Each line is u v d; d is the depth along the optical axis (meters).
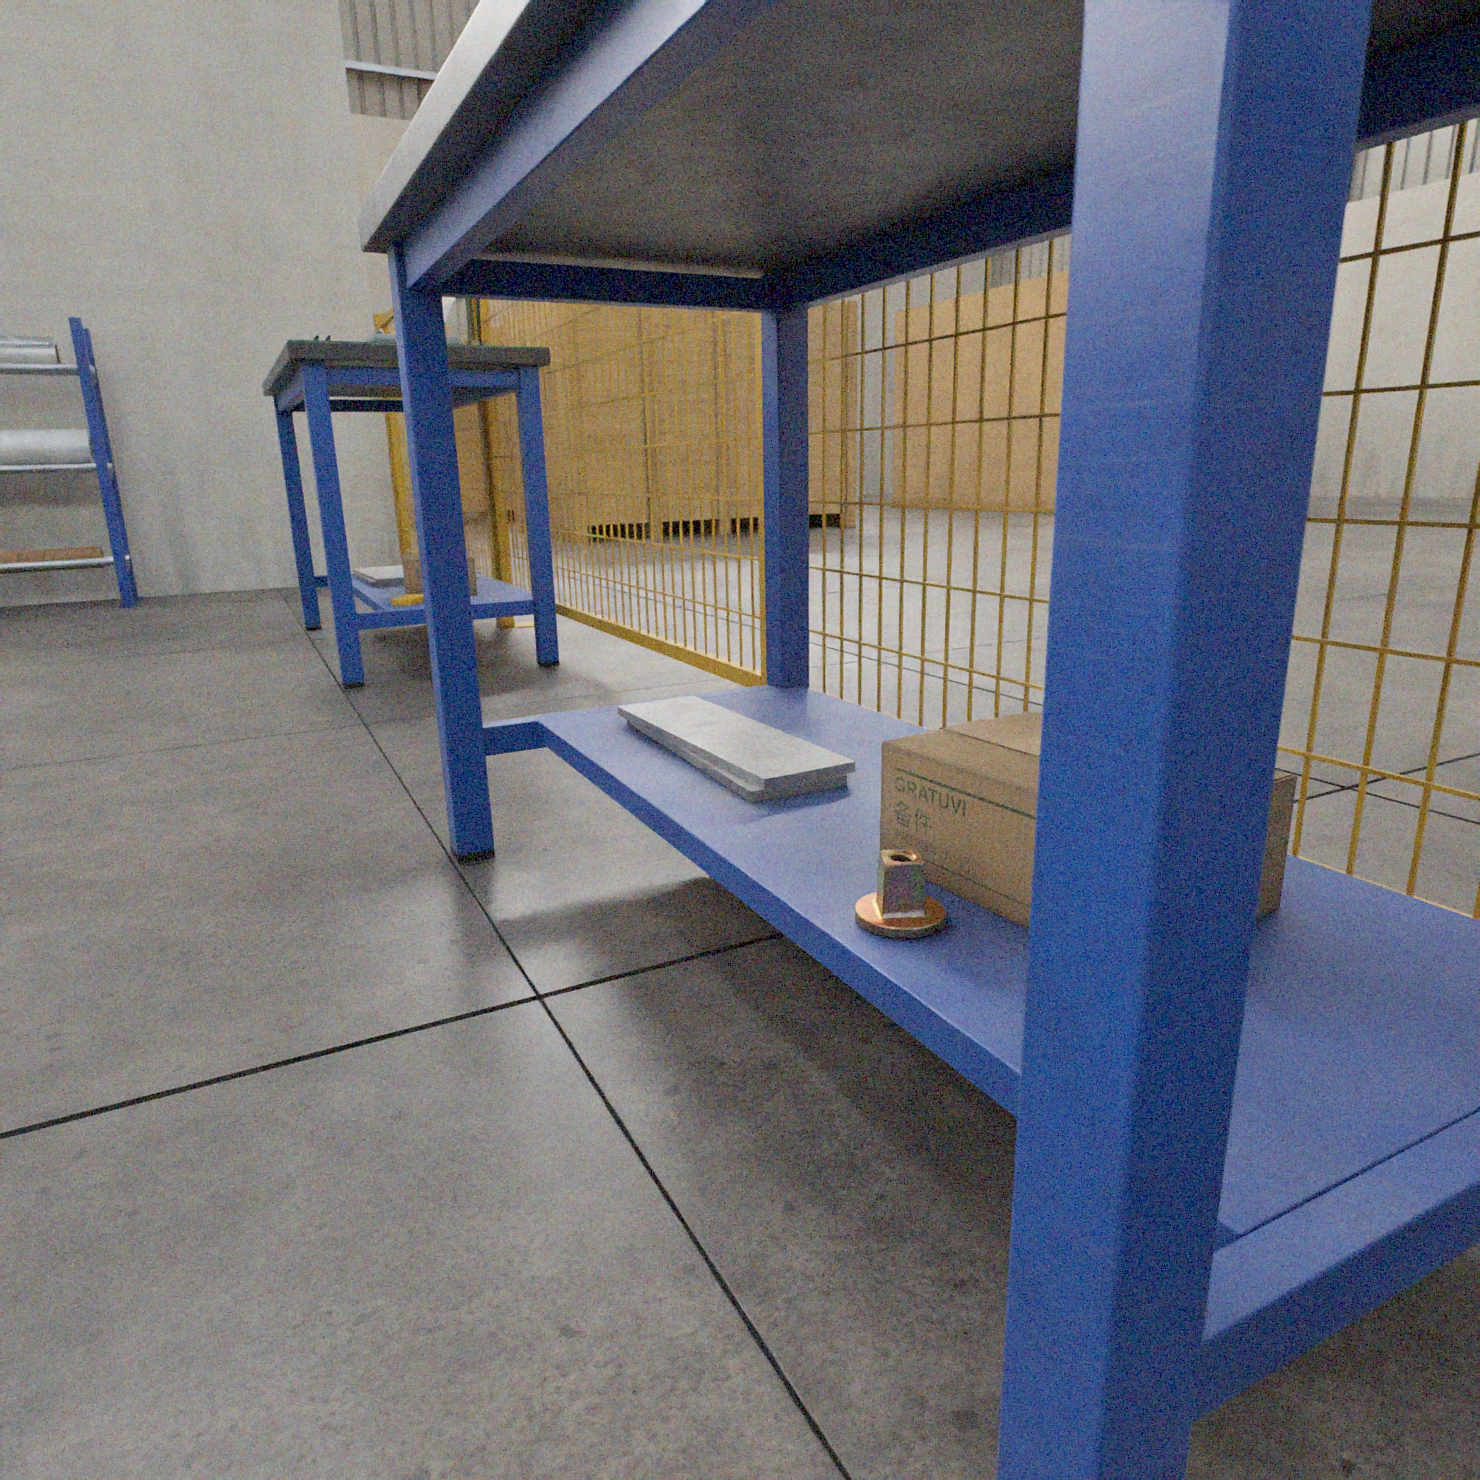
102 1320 0.624
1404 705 2.048
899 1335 0.599
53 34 3.941
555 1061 0.886
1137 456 0.271
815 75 0.680
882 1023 0.933
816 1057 0.882
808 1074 0.858
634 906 1.196
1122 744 0.290
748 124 0.774
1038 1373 0.368
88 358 4.154
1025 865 0.706
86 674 2.725
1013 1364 0.382
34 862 1.382
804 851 0.871
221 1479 0.523
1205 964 0.307
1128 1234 0.322
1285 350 0.262
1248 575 0.275
